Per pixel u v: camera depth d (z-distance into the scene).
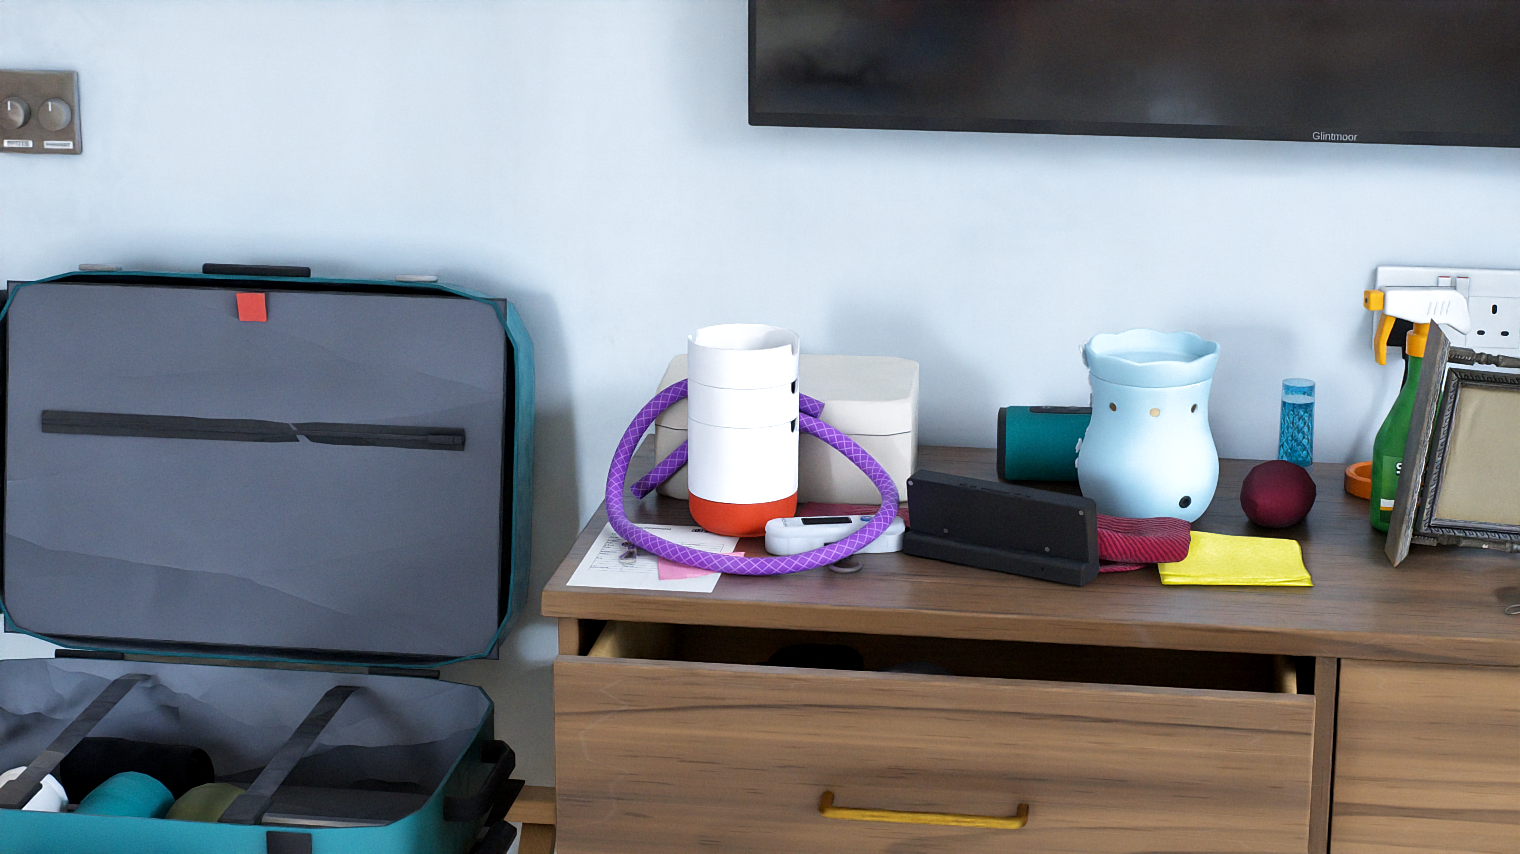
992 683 2.504
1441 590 2.646
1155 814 2.508
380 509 3.048
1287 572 2.669
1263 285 3.000
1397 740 2.576
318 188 3.118
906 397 2.864
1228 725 2.478
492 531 3.033
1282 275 2.994
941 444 3.092
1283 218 2.980
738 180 3.051
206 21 3.089
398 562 3.051
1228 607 2.604
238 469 3.068
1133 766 2.500
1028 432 2.922
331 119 3.097
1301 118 2.895
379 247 3.125
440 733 3.049
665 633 2.934
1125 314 3.028
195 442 3.072
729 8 3.006
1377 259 2.976
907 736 2.522
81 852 2.724
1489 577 2.679
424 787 3.062
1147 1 2.888
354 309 3.040
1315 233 2.979
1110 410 2.783
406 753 3.065
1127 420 2.772
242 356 3.059
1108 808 2.513
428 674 3.044
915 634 2.603
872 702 2.519
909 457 2.875
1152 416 2.765
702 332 2.802
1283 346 3.013
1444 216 2.956
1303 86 2.887
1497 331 2.968
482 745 2.918
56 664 3.095
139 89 3.119
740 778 2.555
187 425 3.071
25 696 3.100
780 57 2.954
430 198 3.104
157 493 3.083
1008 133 2.998
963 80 2.934
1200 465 2.782
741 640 2.991
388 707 3.056
